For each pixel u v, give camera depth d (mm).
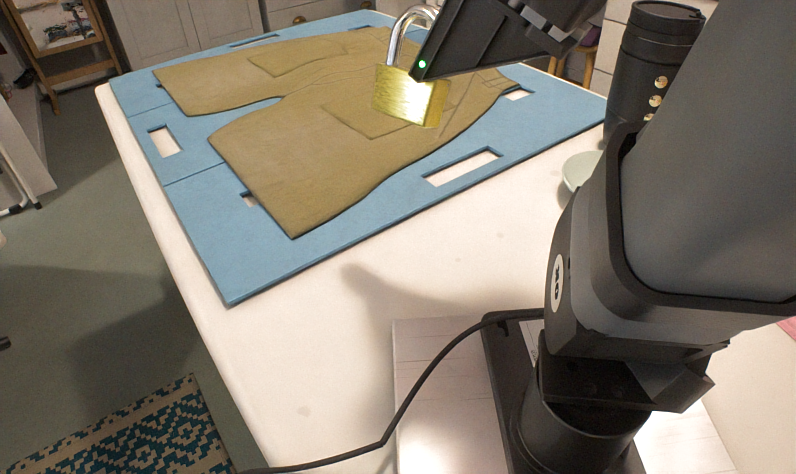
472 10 252
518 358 291
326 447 275
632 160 117
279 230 420
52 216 1701
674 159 90
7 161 1601
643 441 254
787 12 55
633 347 173
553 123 559
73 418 1058
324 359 324
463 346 311
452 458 254
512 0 216
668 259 101
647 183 105
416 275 383
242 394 305
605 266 121
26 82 2409
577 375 206
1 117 1589
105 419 1056
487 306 356
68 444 1004
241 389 308
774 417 272
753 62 62
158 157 531
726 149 70
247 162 502
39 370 1164
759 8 61
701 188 79
